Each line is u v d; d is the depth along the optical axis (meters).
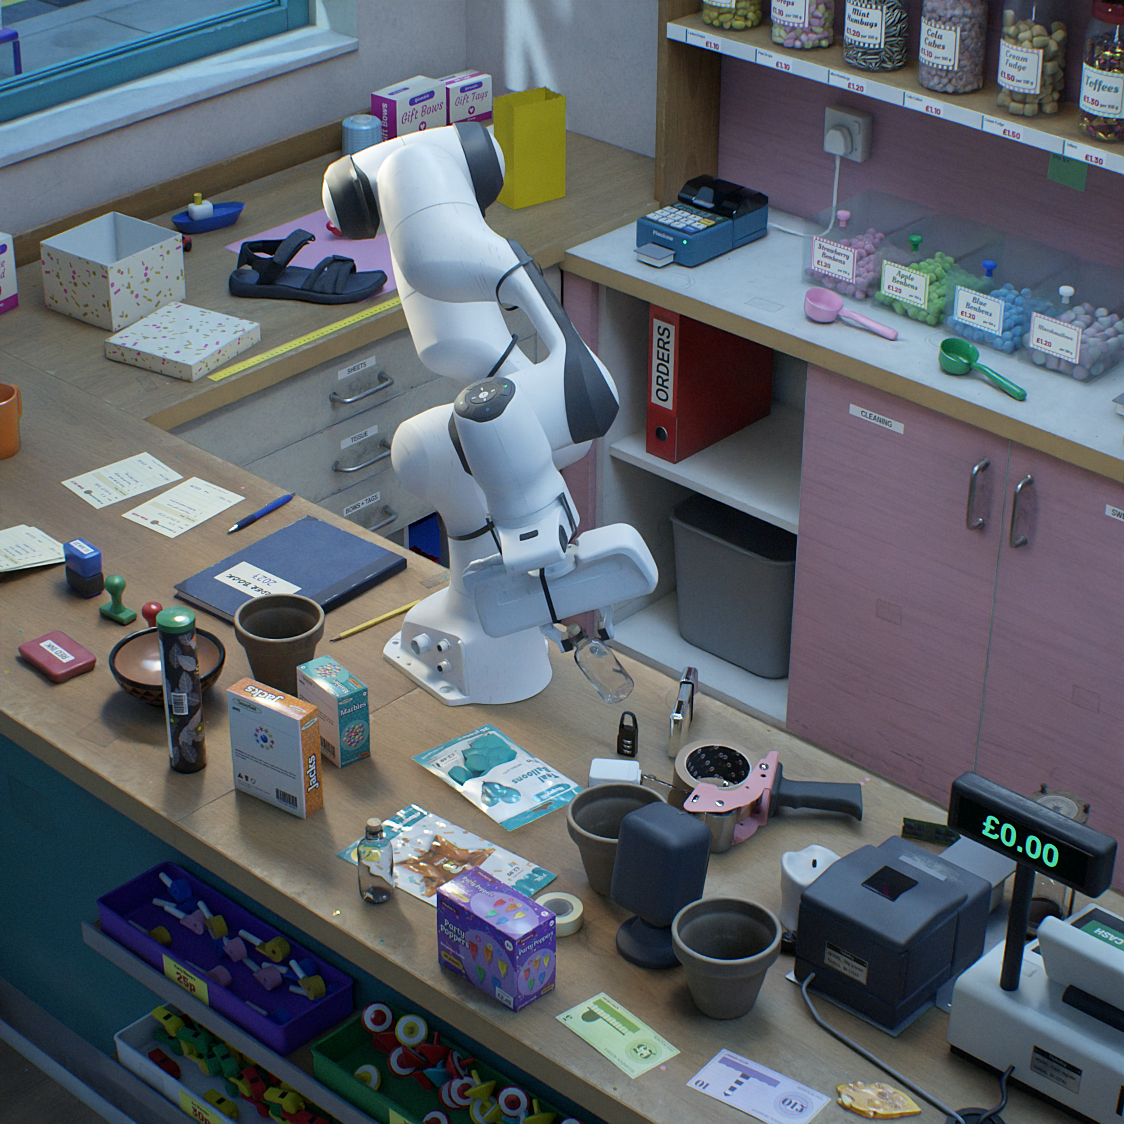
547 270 4.398
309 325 4.064
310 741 2.838
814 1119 2.437
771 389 4.655
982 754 4.158
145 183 4.480
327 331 4.043
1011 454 3.878
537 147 4.473
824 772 2.965
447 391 4.310
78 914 3.455
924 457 4.006
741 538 4.795
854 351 4.036
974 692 4.119
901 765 4.302
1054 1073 2.420
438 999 2.618
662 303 4.269
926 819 2.881
